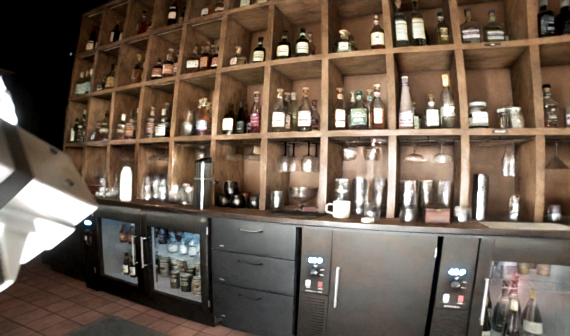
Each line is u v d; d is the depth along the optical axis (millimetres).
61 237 149
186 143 2112
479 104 1364
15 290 1924
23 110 3441
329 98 1628
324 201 1594
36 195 130
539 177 1210
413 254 1227
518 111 1283
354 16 1894
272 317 1457
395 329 1228
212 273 1602
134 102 2455
